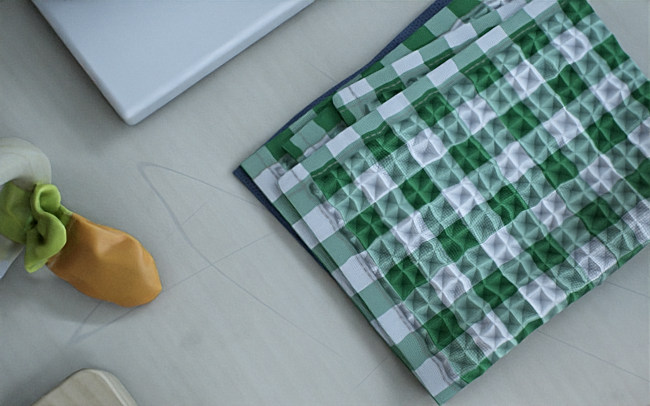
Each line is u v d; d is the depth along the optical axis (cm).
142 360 38.9
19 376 38.8
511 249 38.5
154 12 40.7
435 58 40.7
